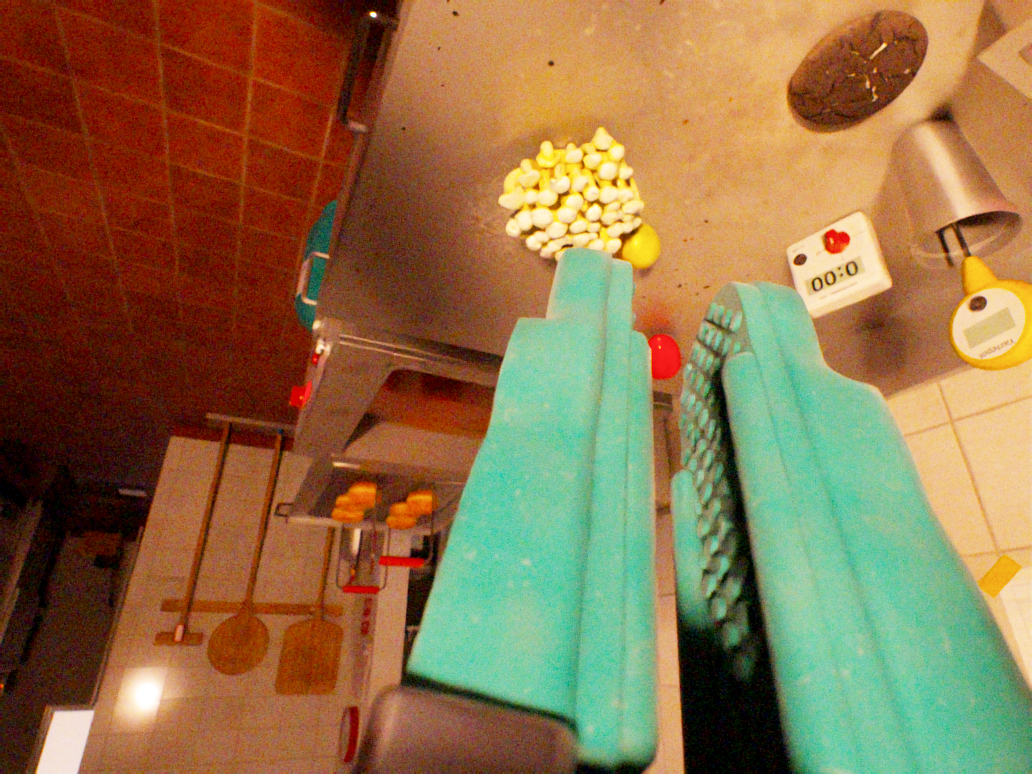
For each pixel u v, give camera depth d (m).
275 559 3.447
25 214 1.871
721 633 0.062
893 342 0.742
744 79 0.443
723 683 0.057
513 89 0.450
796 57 0.426
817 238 0.594
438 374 0.905
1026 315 0.387
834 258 0.574
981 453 0.646
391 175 0.531
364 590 1.644
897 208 0.570
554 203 0.457
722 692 0.057
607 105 0.464
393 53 0.436
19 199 1.810
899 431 0.061
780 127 0.483
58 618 6.094
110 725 2.841
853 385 0.066
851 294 0.556
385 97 0.458
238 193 1.786
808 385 0.064
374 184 0.541
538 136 0.491
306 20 1.300
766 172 0.528
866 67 0.412
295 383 3.027
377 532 3.324
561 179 0.434
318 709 3.243
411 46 0.419
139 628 3.039
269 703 3.156
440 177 0.533
